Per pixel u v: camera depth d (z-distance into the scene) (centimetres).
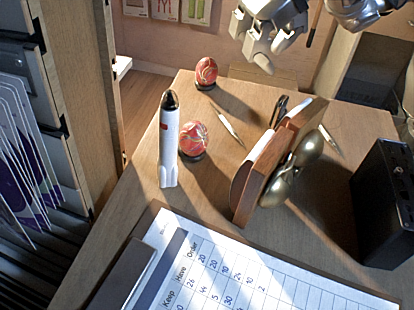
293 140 34.0
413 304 25.5
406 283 27.4
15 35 23.1
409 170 29.5
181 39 187.0
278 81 150.6
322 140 36.0
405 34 103.2
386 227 27.0
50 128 30.7
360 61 152.0
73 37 29.0
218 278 29.9
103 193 45.6
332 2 38.5
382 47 142.6
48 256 61.4
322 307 26.6
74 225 42.3
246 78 153.3
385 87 149.0
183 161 43.5
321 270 29.7
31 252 66.2
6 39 23.3
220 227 35.2
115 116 40.9
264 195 30.9
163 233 34.3
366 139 45.4
